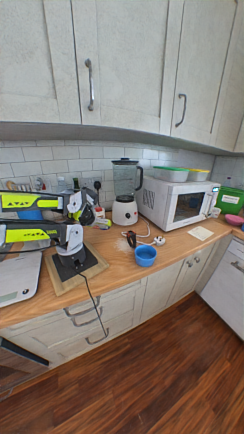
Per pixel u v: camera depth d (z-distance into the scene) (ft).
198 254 2.300
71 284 1.152
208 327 2.923
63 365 2.216
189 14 1.105
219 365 2.214
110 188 2.829
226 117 2.111
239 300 2.393
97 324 1.855
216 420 1.573
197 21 1.187
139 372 2.182
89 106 1.154
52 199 0.919
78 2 0.768
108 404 1.770
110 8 0.872
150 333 2.868
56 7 0.736
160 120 1.591
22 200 0.708
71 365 2.230
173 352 2.486
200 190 2.091
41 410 1.640
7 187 1.844
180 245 1.862
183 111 1.544
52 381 1.979
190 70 1.445
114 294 1.586
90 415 1.644
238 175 3.448
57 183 2.264
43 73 0.914
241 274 2.309
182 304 3.563
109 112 1.290
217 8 1.196
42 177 2.095
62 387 1.920
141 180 2.323
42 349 1.475
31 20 0.729
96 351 2.492
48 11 0.730
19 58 0.803
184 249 1.774
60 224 1.080
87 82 1.069
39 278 1.240
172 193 1.801
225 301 2.713
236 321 2.490
